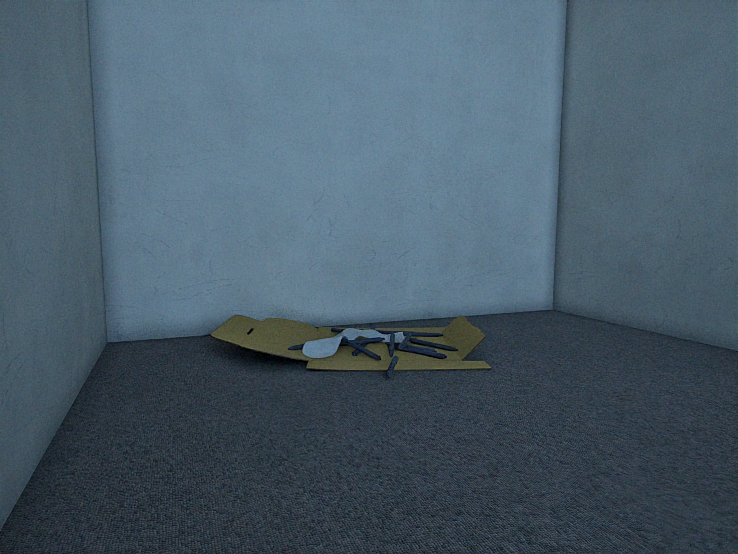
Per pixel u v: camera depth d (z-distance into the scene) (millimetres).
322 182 1384
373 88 1409
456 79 1504
